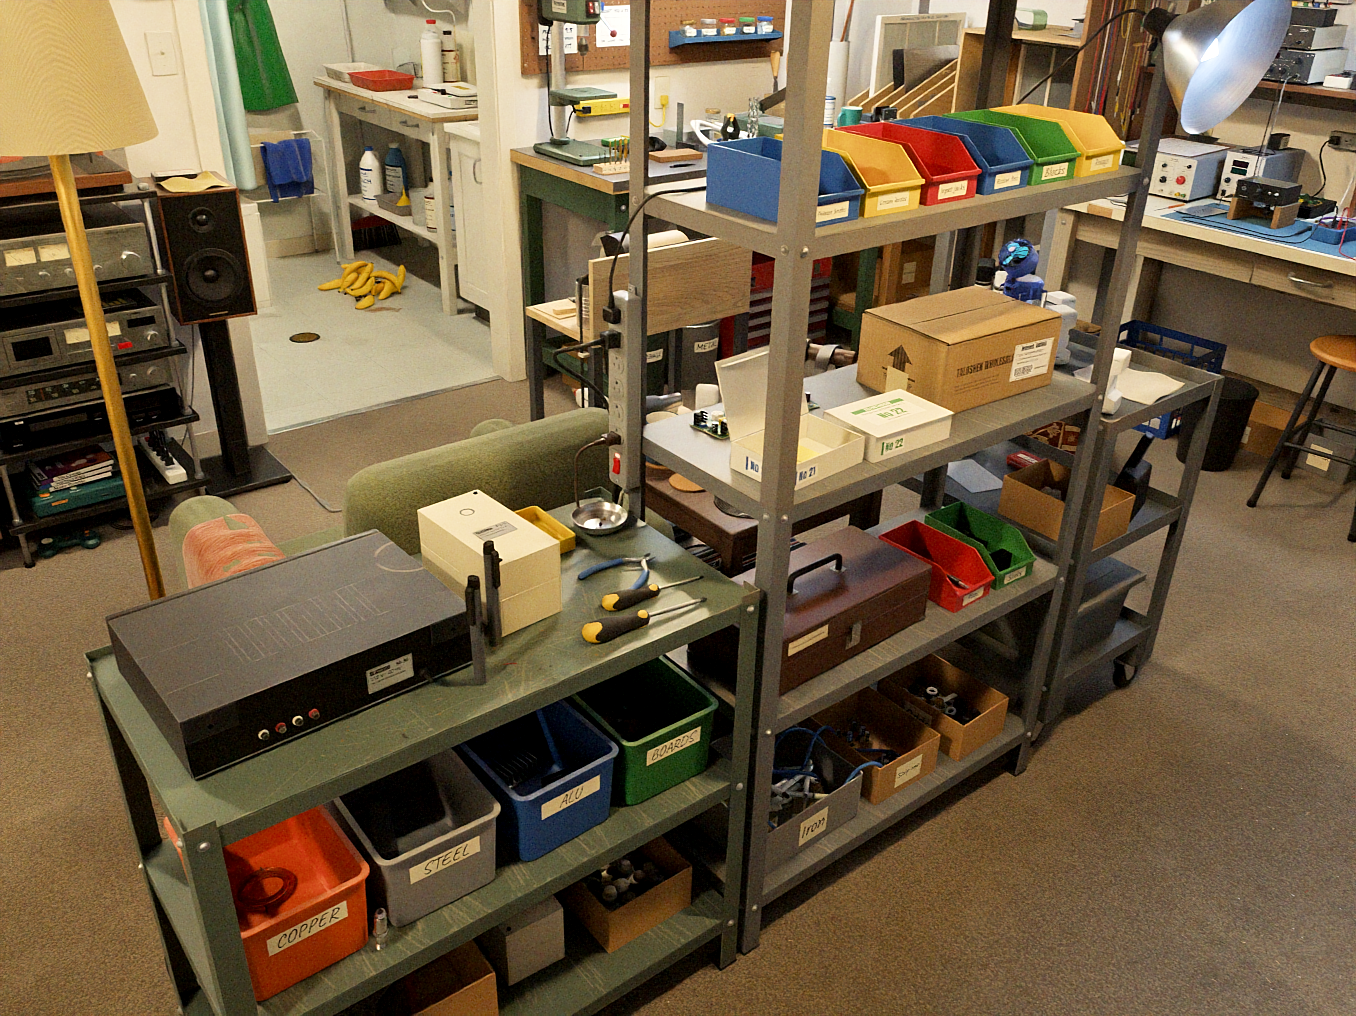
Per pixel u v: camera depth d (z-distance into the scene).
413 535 1.743
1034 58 4.299
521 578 1.498
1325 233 3.280
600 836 1.650
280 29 5.316
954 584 2.135
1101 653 2.526
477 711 1.376
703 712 1.703
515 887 1.560
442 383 4.281
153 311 2.991
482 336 4.753
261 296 4.983
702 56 4.267
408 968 1.462
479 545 1.508
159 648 1.323
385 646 1.352
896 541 2.187
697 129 3.971
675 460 1.734
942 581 2.051
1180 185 3.697
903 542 2.205
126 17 3.071
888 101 4.411
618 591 1.577
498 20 3.723
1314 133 3.760
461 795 1.603
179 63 3.194
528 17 3.771
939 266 4.512
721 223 1.498
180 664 1.297
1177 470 3.769
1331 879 2.174
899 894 2.113
